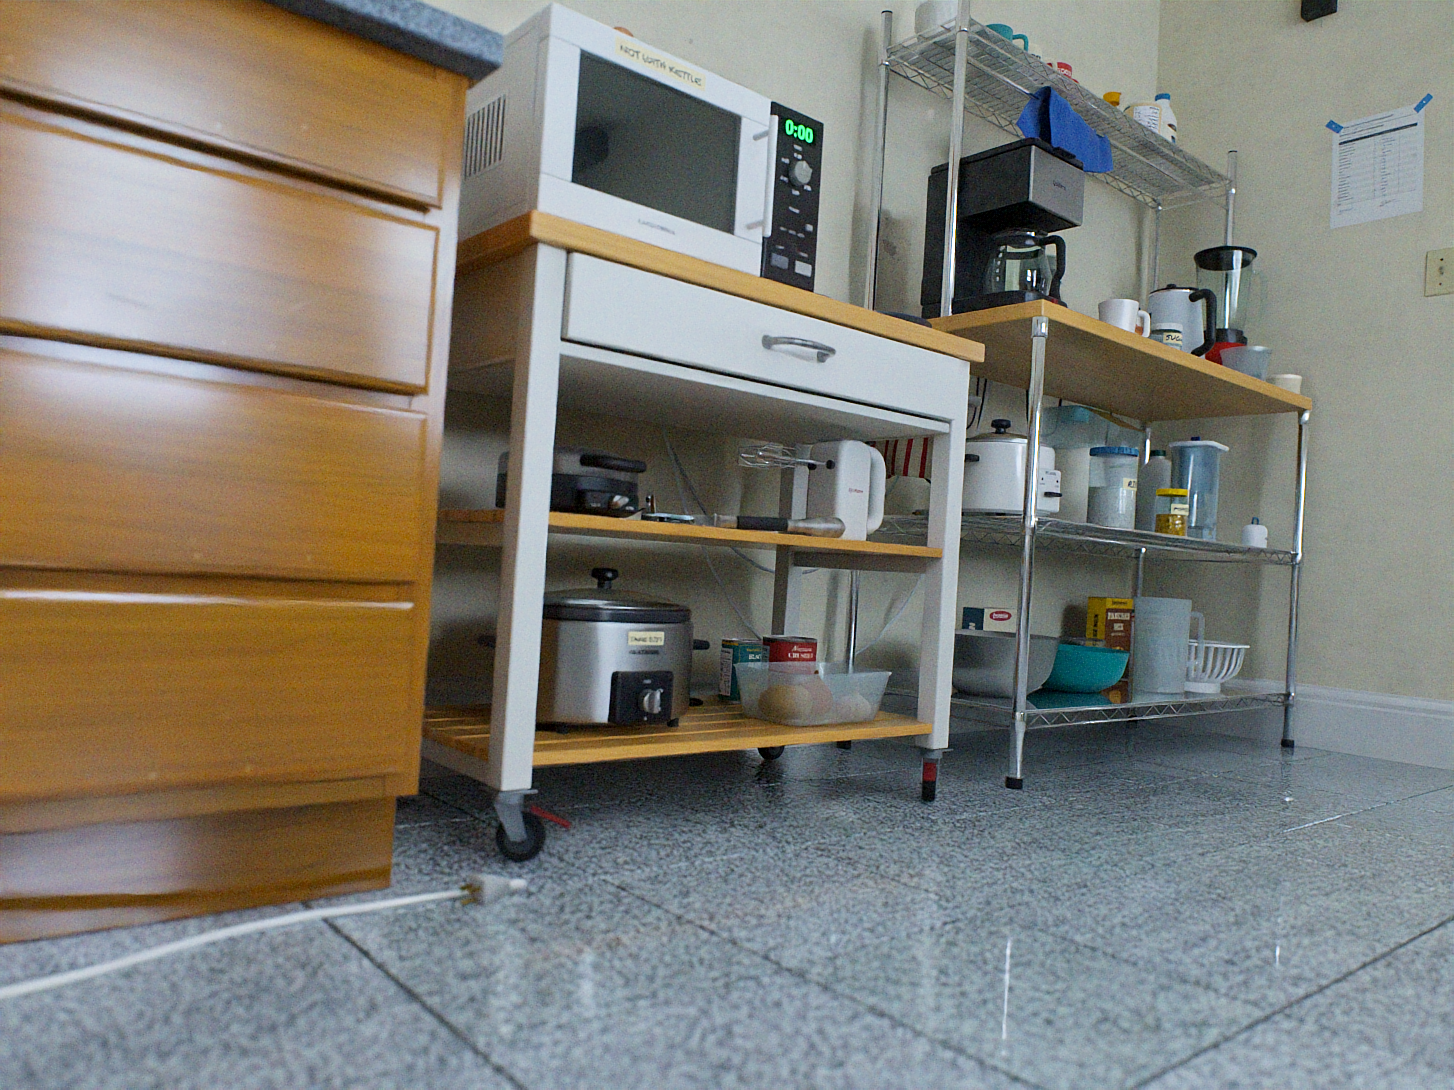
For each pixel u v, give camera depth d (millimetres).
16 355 856
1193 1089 793
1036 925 1159
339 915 1053
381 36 1048
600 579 1557
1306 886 1382
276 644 990
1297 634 2700
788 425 1817
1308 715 2723
